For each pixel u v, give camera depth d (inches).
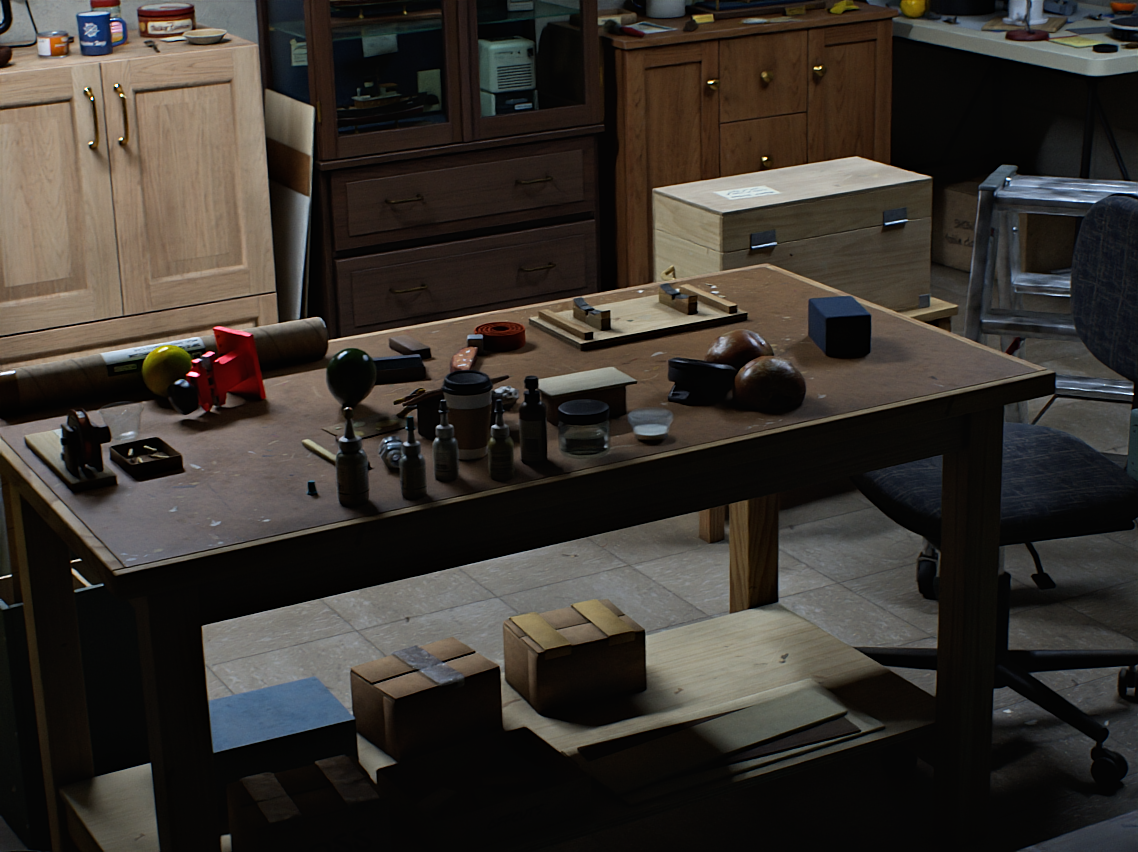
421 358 130.74
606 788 126.16
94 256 208.84
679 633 147.43
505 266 232.59
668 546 181.66
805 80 243.08
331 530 105.17
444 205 227.21
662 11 244.12
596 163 235.44
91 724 136.35
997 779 142.08
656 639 146.63
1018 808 138.40
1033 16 242.27
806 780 142.80
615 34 234.98
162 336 214.64
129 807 126.87
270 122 228.76
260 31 228.32
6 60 202.26
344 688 158.02
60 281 208.04
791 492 192.60
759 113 241.36
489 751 129.02
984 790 133.82
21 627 132.19
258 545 103.55
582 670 136.88
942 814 134.68
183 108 209.13
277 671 161.07
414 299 228.50
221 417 121.63
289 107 223.91
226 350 124.35
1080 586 171.14
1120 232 142.04
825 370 126.29
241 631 168.06
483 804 124.14
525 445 112.56
